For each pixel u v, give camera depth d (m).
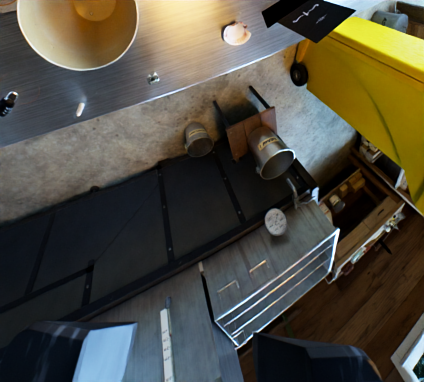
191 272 0.871
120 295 0.781
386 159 2.660
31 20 0.282
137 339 0.667
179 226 1.074
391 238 2.034
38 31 0.292
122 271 0.883
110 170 1.395
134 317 0.730
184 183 1.338
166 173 1.428
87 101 0.427
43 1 0.309
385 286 1.696
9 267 0.902
